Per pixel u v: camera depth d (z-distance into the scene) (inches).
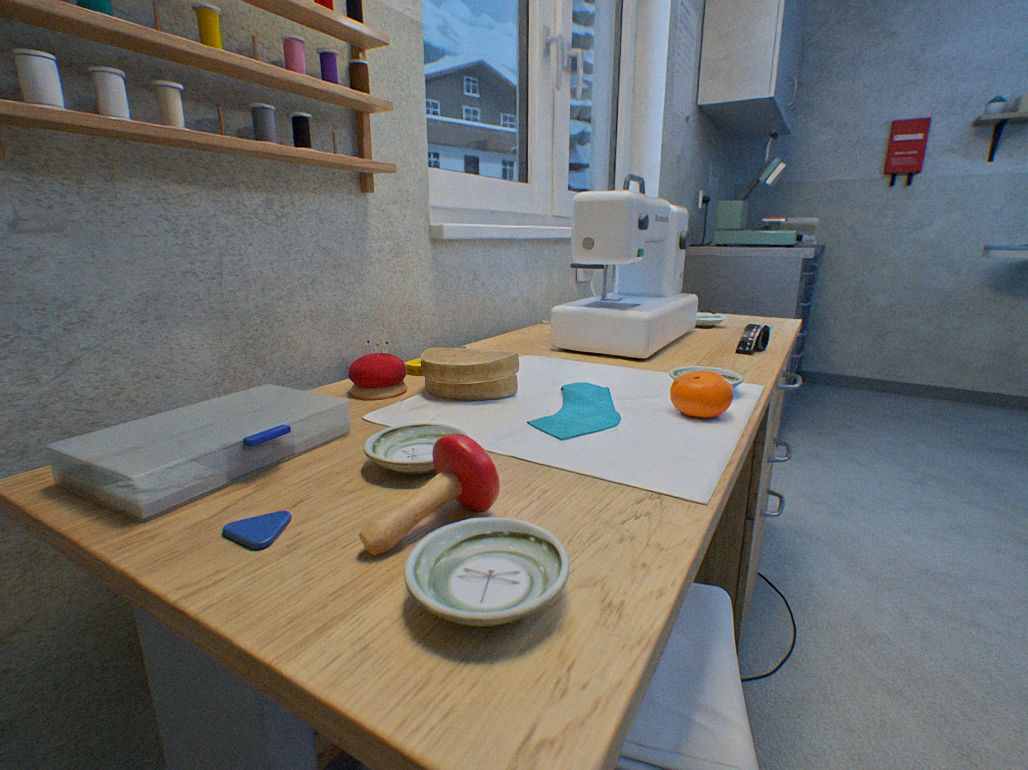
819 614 54.06
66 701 22.05
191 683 16.47
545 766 8.35
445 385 26.49
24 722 20.89
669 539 14.61
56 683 21.66
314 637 10.99
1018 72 107.92
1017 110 105.19
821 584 58.73
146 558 13.62
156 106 22.06
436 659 10.44
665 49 77.55
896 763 38.80
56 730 21.87
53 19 17.51
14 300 19.01
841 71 122.34
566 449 20.57
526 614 10.55
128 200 21.63
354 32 27.46
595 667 10.27
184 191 23.42
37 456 20.16
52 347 20.12
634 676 10.07
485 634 11.10
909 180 119.76
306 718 9.99
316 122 28.69
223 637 11.07
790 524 70.94
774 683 45.68
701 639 20.57
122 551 13.91
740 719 17.28
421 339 38.51
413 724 9.05
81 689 22.47
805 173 130.21
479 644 10.82
